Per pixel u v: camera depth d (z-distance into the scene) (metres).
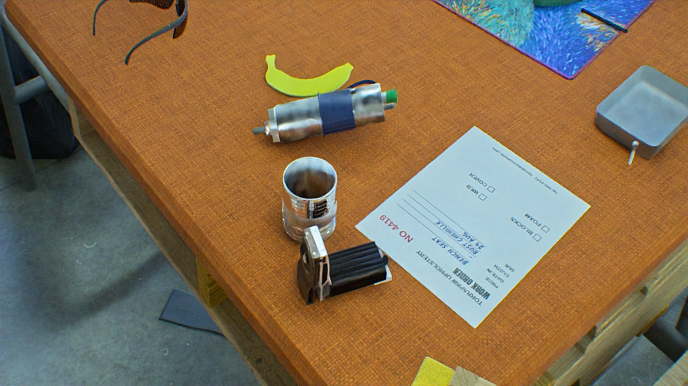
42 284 2.282
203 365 2.128
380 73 1.418
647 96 1.398
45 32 1.464
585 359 1.299
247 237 1.165
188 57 1.430
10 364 2.112
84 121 1.700
